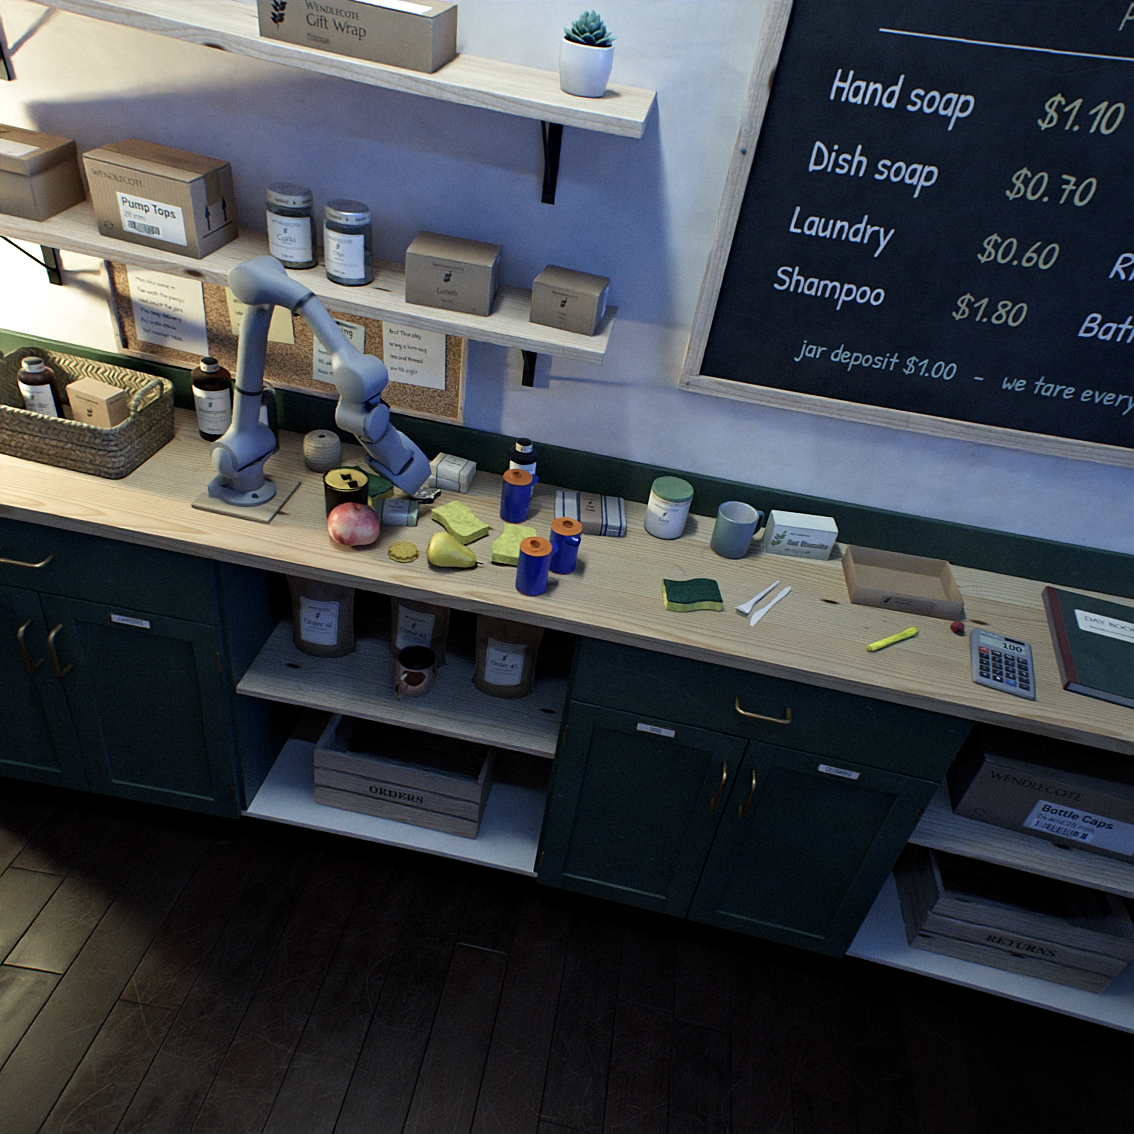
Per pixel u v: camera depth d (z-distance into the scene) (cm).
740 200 161.7
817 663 167.0
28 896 212.8
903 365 174.9
